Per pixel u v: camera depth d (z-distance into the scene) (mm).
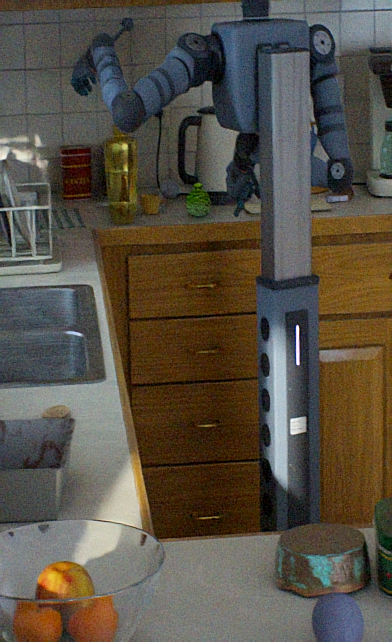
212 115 4861
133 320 4669
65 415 2909
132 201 4630
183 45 4191
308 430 4299
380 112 5041
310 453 4314
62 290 3892
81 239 4461
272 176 4174
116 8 5119
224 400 4719
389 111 5040
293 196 4203
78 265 4146
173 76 4121
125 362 4696
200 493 4755
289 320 4228
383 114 5041
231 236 4626
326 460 4778
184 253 4643
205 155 4879
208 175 4878
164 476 4737
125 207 4625
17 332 3511
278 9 5167
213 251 4652
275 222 4189
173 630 2068
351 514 4813
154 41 5146
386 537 2129
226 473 4753
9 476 2422
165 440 4721
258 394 4321
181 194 5059
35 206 4062
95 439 2809
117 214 4632
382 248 4693
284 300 4216
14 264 4153
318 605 1982
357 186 5118
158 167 5209
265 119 4180
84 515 2464
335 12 5185
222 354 4697
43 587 2008
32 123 5150
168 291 4654
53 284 3951
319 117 4358
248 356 4705
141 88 4055
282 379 4244
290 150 4181
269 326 4231
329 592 2143
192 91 5181
